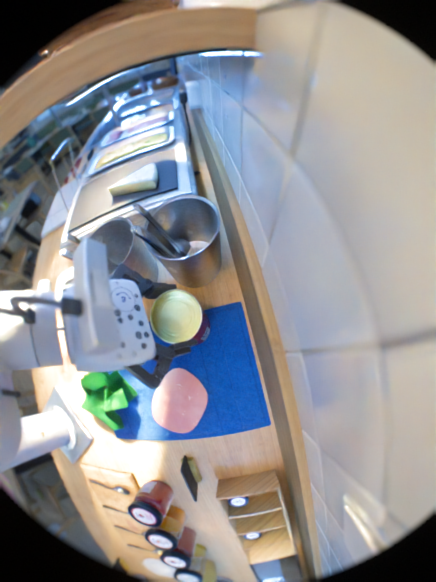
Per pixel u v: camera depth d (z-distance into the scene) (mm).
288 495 230
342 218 67
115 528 145
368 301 64
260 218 185
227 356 345
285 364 201
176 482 249
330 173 63
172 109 1029
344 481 68
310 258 106
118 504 189
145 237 235
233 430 297
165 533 126
